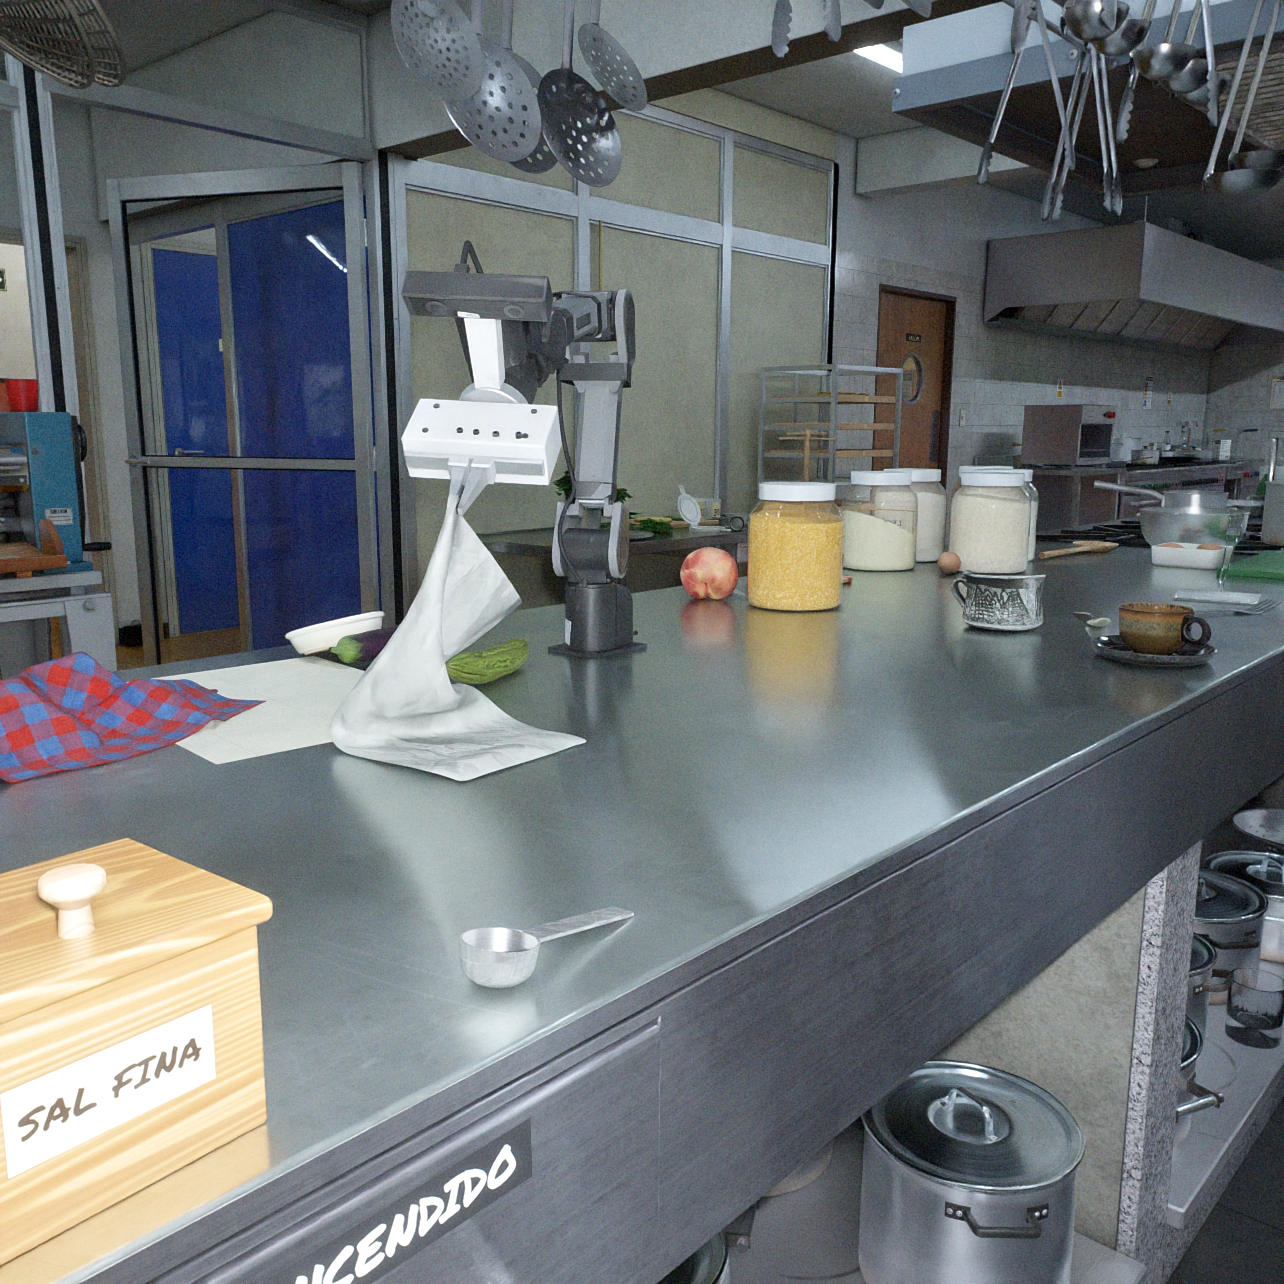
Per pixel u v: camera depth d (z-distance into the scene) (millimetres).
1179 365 11203
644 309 5575
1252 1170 1869
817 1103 736
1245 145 3401
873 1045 783
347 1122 463
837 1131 760
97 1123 405
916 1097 1391
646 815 828
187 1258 410
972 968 889
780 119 6120
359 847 763
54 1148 393
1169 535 2459
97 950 397
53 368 3608
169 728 1048
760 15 3161
